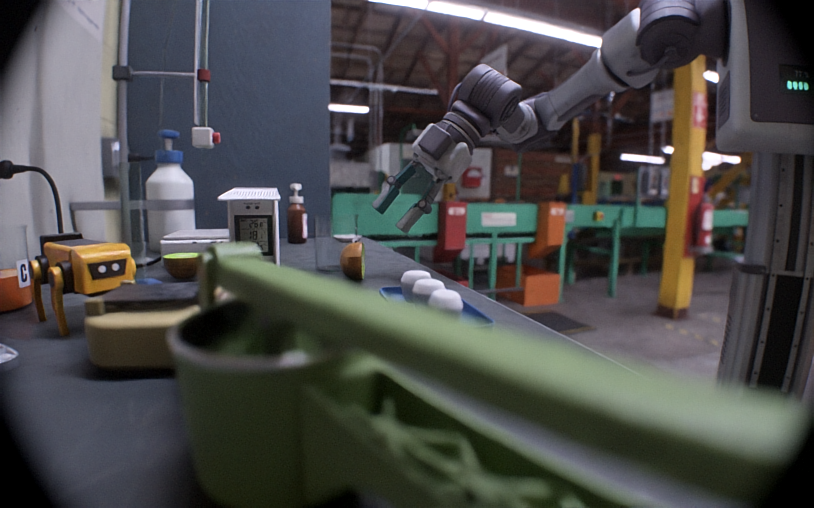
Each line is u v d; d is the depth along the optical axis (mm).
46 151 625
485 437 116
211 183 1112
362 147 14917
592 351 309
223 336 195
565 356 85
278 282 153
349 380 140
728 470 51
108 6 884
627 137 11693
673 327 2965
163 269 608
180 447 178
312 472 135
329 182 1224
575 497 96
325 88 1182
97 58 817
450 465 121
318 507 147
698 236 2952
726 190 8878
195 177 1095
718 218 4408
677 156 3069
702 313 3320
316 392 129
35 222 593
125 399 217
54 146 653
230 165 1123
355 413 137
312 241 1001
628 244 4984
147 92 1020
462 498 101
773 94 418
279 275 165
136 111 1018
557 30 5255
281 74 1134
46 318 346
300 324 140
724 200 7672
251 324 208
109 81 945
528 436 197
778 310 582
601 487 91
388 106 11609
